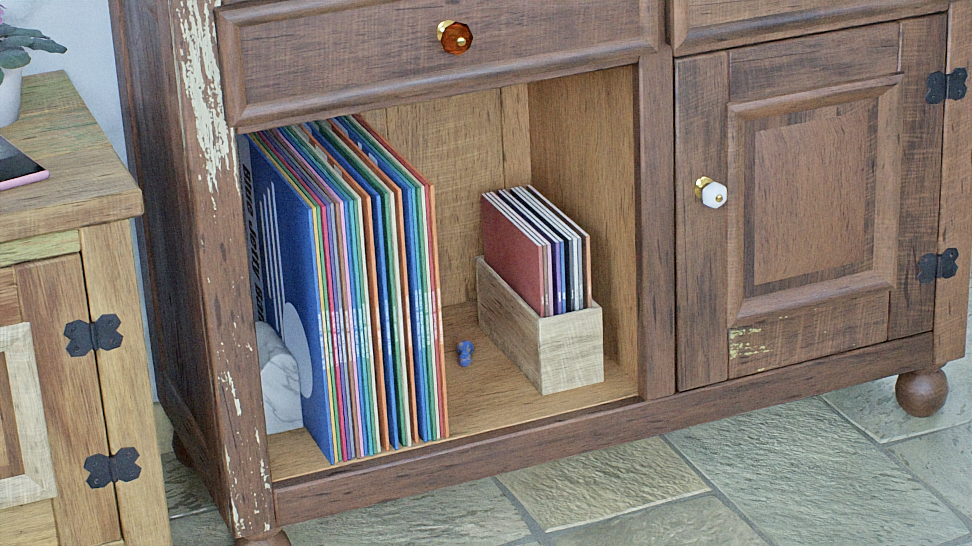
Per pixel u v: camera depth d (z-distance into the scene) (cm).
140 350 204.2
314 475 223.0
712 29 216.4
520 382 241.1
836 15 221.5
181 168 206.6
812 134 229.8
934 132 236.2
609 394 237.2
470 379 242.4
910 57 230.7
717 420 257.9
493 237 245.5
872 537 230.3
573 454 233.7
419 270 220.1
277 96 200.6
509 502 241.9
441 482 228.2
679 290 230.7
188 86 198.7
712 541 231.5
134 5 217.8
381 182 217.8
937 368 251.5
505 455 230.1
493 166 257.0
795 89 226.4
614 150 231.8
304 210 213.2
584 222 245.1
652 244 226.8
